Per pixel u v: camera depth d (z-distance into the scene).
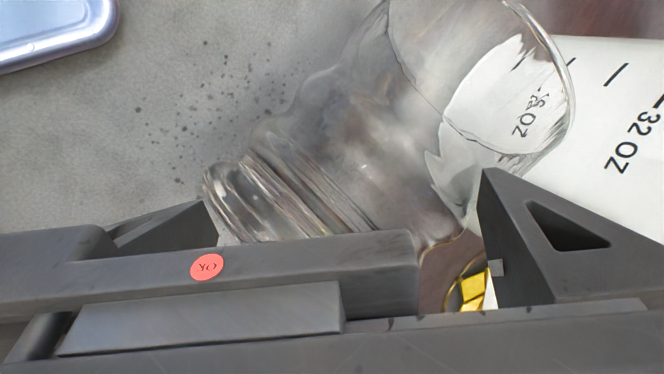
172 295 0.058
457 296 0.307
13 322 0.067
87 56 0.111
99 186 0.128
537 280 0.081
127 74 0.119
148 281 0.057
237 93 0.140
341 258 0.056
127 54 0.116
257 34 0.135
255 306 0.054
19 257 0.065
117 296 0.057
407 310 0.061
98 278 0.059
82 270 0.061
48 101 0.111
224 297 0.056
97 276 0.059
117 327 0.055
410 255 0.055
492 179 0.104
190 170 0.143
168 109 0.129
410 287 0.057
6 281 0.061
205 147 0.142
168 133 0.133
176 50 0.123
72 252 0.064
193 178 0.145
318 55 0.151
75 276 0.060
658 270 0.075
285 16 0.137
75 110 0.115
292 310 0.053
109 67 0.115
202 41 0.126
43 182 0.119
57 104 0.113
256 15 0.132
